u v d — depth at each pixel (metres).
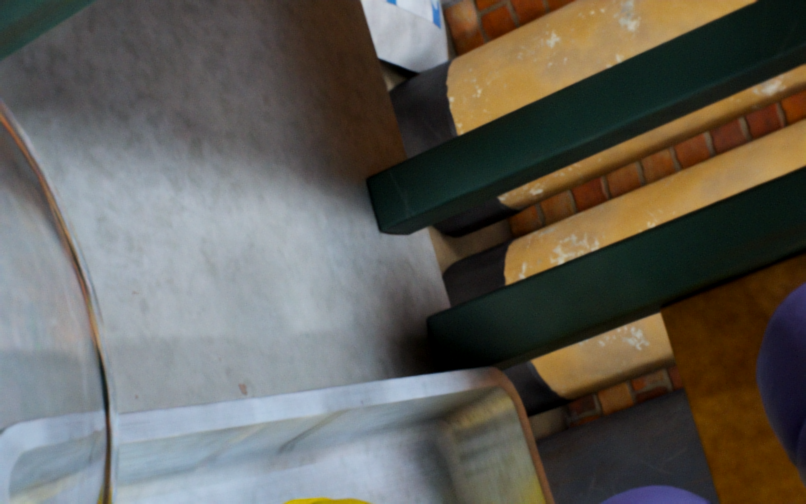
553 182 2.418
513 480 0.556
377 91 0.634
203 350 0.452
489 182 0.562
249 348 0.475
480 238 2.672
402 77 2.628
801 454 0.094
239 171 0.510
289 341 0.498
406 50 2.533
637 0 2.259
